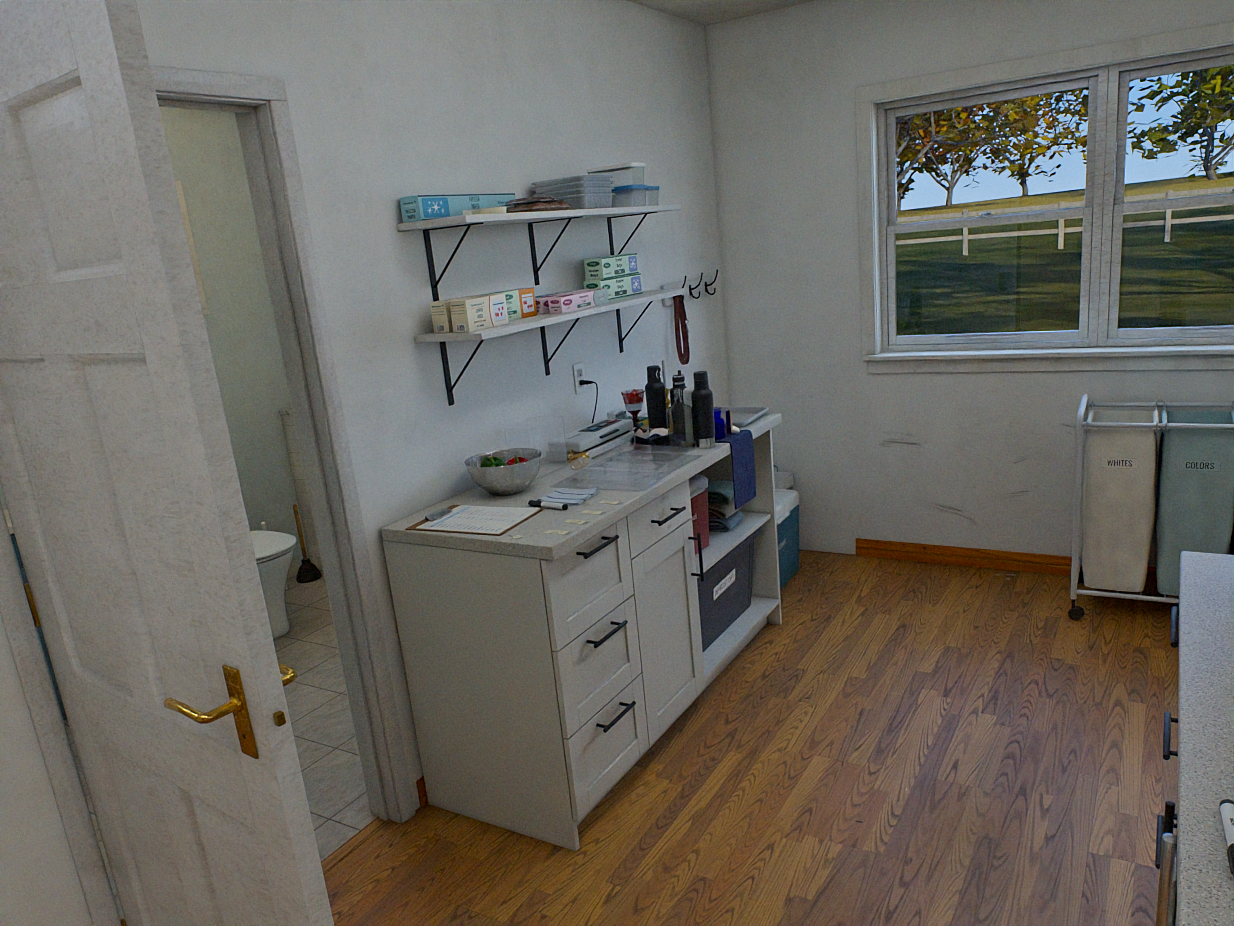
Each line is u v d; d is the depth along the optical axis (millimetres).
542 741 2479
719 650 3381
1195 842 1033
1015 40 3570
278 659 3988
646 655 2777
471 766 2663
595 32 3411
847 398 4319
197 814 1614
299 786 1393
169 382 1236
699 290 4233
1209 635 1495
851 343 4236
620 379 3702
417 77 2636
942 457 4163
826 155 4062
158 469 1336
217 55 2090
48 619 1783
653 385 3316
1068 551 3992
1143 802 2491
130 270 1219
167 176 1159
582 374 3446
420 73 2646
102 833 1938
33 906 1843
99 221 1244
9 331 1520
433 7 2676
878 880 2303
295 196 2279
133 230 1186
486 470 2703
